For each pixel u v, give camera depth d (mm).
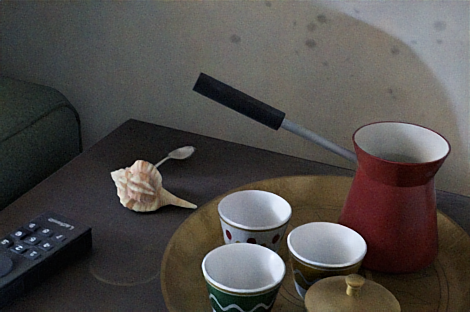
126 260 688
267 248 621
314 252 663
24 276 633
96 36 956
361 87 849
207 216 731
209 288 592
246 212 702
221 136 947
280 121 666
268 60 879
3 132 831
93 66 977
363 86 848
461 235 715
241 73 899
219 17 880
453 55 797
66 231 683
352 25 824
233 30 880
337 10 824
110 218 745
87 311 627
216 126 943
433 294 660
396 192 658
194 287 653
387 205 662
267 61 880
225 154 868
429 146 692
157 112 969
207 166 842
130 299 641
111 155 855
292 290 655
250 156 867
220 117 936
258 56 882
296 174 835
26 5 978
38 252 655
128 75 962
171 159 837
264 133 921
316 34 844
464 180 849
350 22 824
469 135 825
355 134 680
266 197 697
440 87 816
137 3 914
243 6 863
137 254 696
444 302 652
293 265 629
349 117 870
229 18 876
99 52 965
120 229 730
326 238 660
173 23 907
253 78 896
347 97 861
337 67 850
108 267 678
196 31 899
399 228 666
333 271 608
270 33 864
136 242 712
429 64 810
